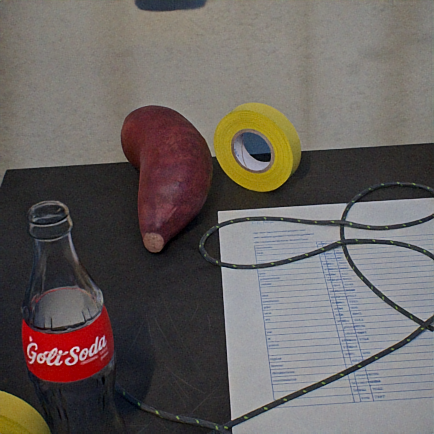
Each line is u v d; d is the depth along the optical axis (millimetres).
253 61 910
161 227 791
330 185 889
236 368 659
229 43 901
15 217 863
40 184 918
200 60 908
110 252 803
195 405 629
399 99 936
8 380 661
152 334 699
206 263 781
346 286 741
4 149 942
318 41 904
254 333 693
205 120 937
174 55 904
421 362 655
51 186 913
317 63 914
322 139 952
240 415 617
